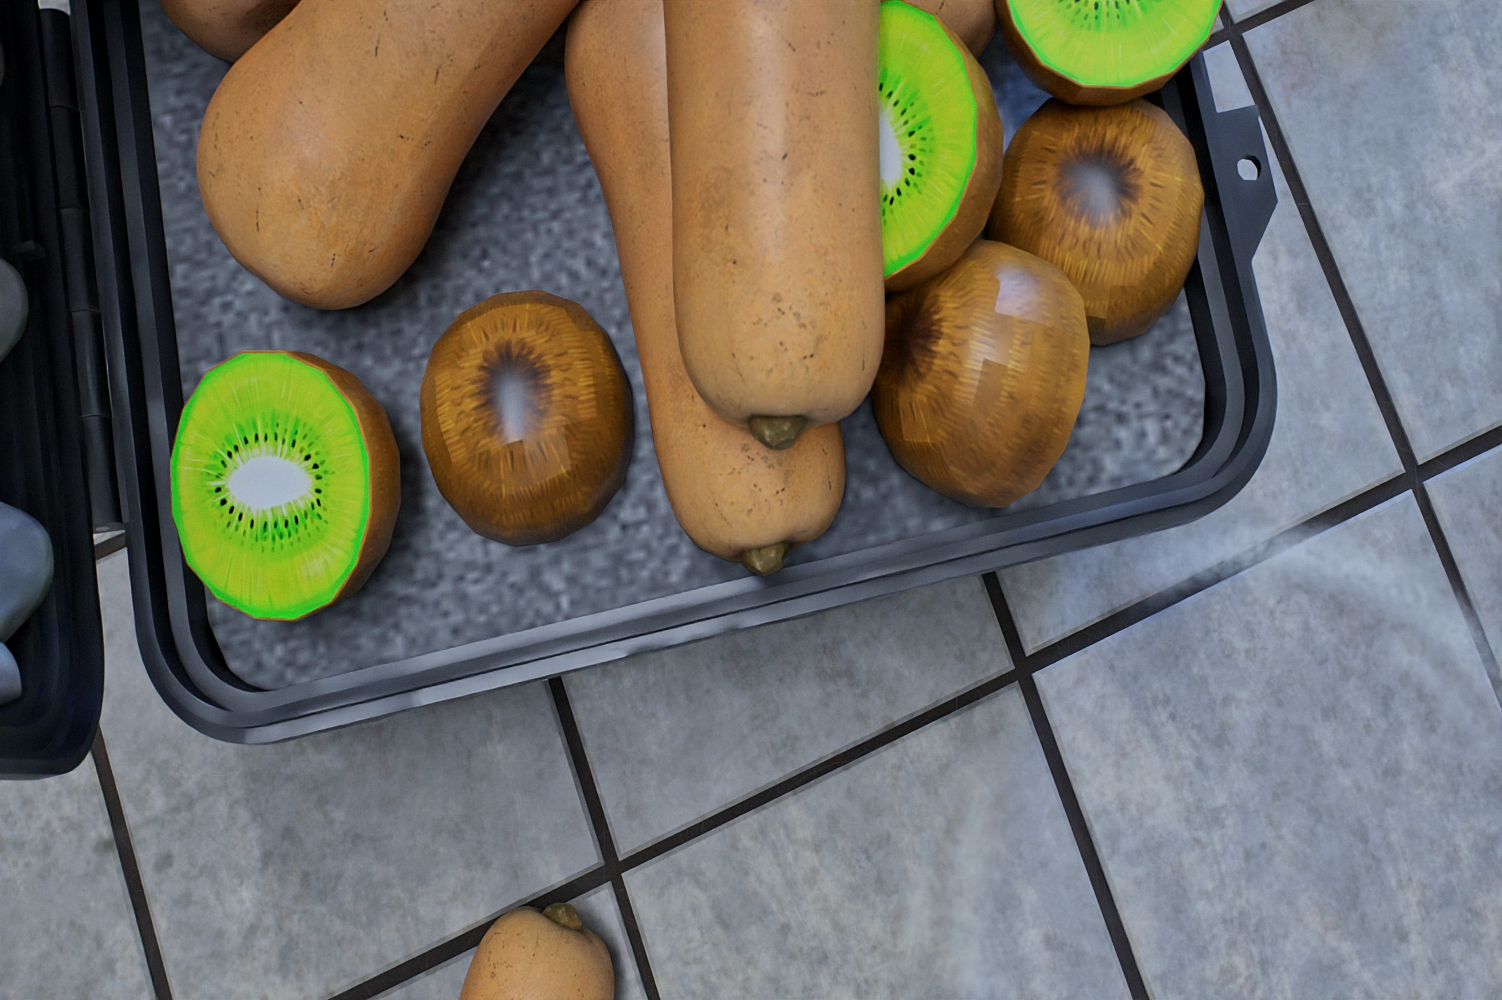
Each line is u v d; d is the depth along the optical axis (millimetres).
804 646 503
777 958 487
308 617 374
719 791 495
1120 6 342
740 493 334
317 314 386
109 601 503
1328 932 489
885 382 348
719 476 335
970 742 498
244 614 374
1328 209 528
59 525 349
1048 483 381
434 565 376
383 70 329
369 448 338
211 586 350
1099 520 357
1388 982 487
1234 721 500
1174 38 341
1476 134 533
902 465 358
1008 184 368
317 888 489
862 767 497
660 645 356
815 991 485
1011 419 333
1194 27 341
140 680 499
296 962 485
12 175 357
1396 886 492
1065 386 337
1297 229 527
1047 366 334
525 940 445
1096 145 354
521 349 351
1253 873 492
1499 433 519
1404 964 488
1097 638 507
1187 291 389
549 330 355
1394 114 534
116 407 364
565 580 376
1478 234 527
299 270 343
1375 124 534
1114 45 341
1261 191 375
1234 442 371
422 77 331
